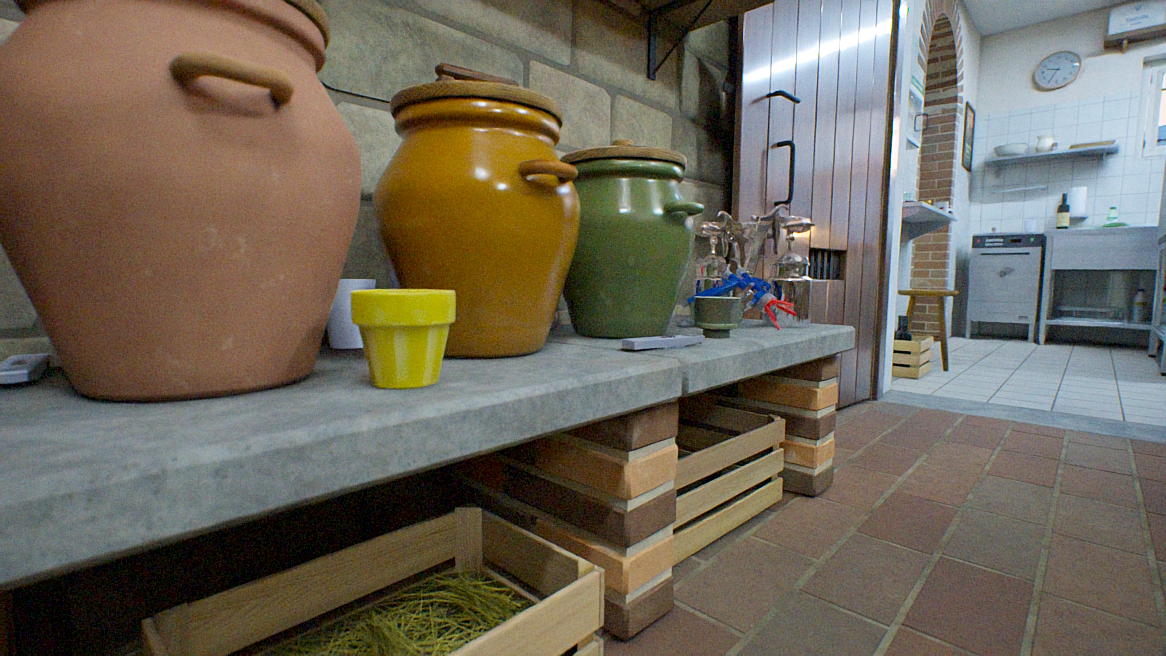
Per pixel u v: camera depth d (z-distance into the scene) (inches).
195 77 16.10
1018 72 185.69
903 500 49.30
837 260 80.11
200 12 17.63
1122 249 153.84
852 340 50.03
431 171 25.88
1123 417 80.28
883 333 89.80
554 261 28.78
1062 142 178.96
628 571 29.18
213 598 22.82
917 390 97.98
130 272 16.79
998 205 191.47
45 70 15.41
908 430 72.14
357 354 30.03
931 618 32.22
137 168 15.93
